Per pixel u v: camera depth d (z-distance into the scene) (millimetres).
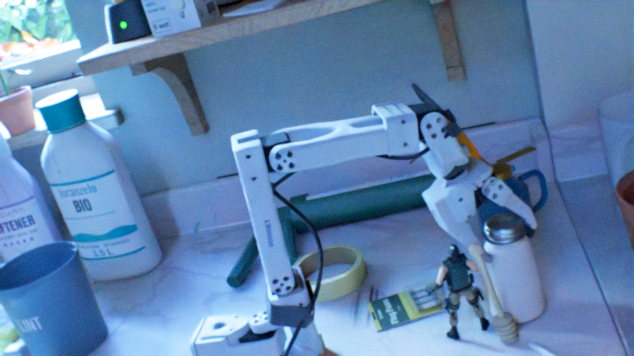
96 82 1074
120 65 842
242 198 1095
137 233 1009
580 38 890
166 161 1114
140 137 1103
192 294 934
